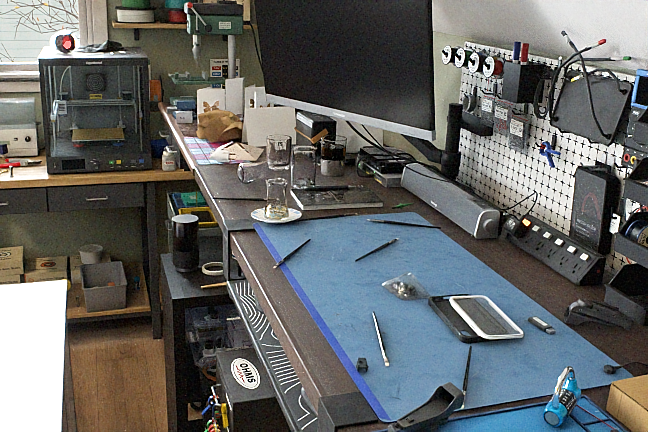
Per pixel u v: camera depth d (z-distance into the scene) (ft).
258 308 4.782
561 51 5.271
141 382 10.361
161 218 13.121
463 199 5.450
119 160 10.599
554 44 5.270
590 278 4.484
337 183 6.513
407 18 5.077
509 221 5.150
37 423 5.375
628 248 4.062
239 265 5.401
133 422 9.429
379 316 3.976
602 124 4.704
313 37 5.894
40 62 9.845
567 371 3.021
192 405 9.696
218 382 6.944
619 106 4.589
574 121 4.967
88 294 11.013
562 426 3.034
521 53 5.358
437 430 2.980
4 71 11.676
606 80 4.745
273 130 7.908
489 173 6.294
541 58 5.450
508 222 5.152
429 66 5.084
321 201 5.826
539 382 3.372
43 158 11.274
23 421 5.389
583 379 3.410
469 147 6.605
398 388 3.282
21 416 5.448
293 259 4.723
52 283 7.781
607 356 3.631
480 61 5.906
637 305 3.989
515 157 5.884
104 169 10.581
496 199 6.210
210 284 7.723
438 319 3.968
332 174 6.709
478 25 6.184
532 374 3.440
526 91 5.406
